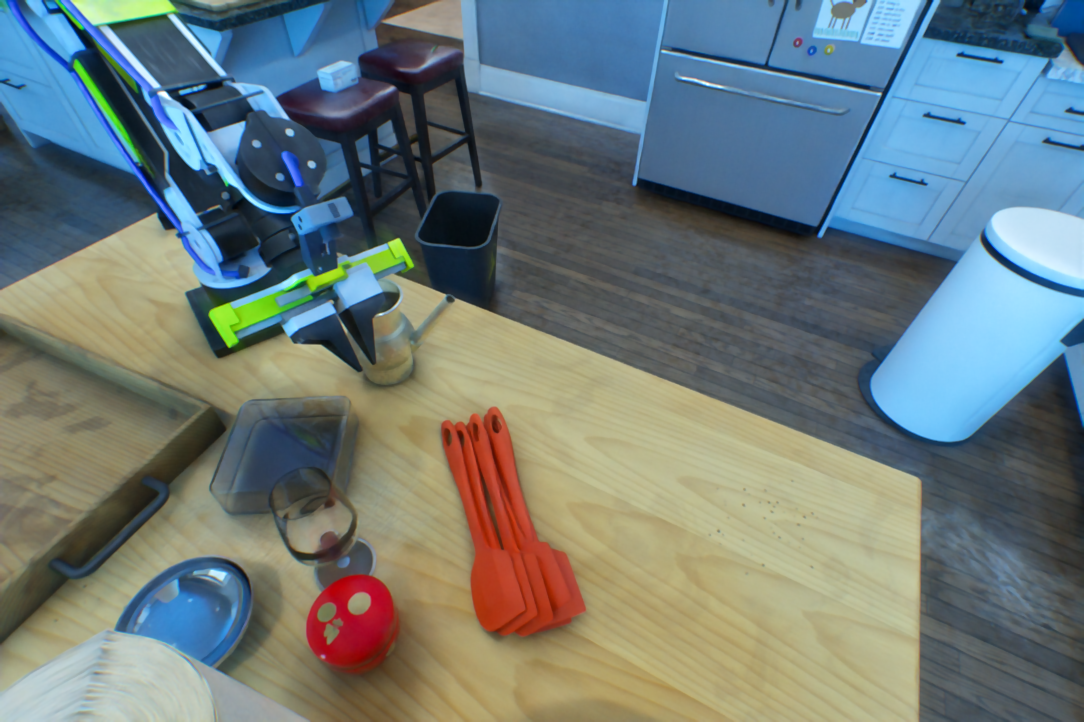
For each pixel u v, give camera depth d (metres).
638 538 0.526
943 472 1.658
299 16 2.059
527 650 0.452
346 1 2.341
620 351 1.970
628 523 0.536
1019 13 2.106
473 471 0.551
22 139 2.923
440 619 0.466
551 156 3.047
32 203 2.489
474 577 0.486
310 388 0.641
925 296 2.280
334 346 0.486
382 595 0.415
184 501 0.533
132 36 0.444
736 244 2.497
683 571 0.505
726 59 2.215
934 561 1.455
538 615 0.442
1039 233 1.354
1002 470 1.673
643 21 2.909
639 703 0.428
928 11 1.876
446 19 4.850
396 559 0.501
